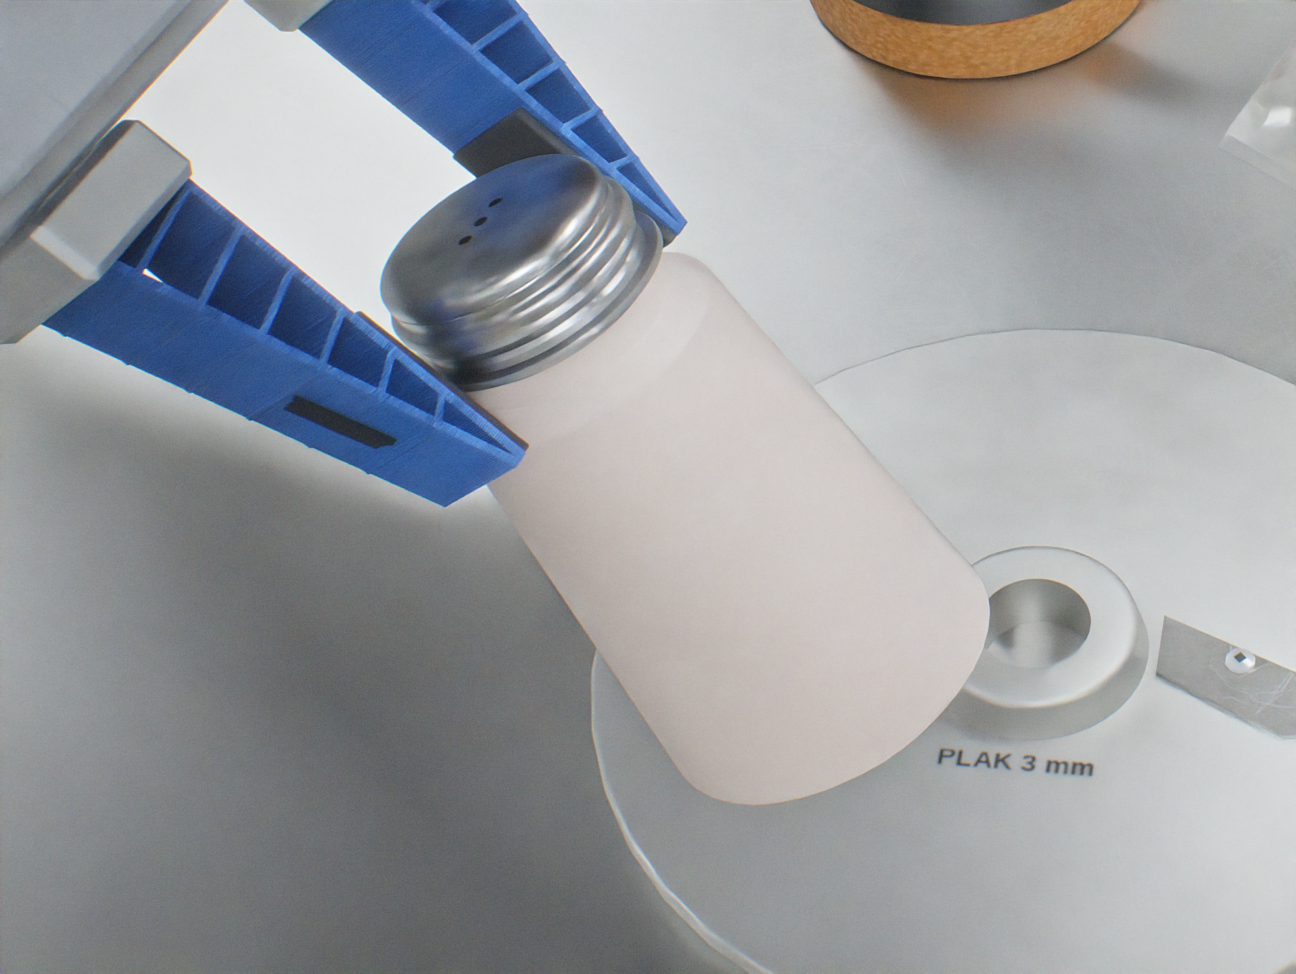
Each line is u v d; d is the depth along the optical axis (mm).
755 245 728
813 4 777
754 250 727
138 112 763
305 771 633
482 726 639
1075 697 622
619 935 606
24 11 422
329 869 618
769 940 597
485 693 645
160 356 450
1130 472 672
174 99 766
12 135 414
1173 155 744
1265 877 604
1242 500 666
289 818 626
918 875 606
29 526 678
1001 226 730
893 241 727
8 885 617
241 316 455
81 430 696
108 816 627
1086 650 629
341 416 456
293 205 741
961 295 715
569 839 621
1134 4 775
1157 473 671
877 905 602
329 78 769
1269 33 771
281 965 604
